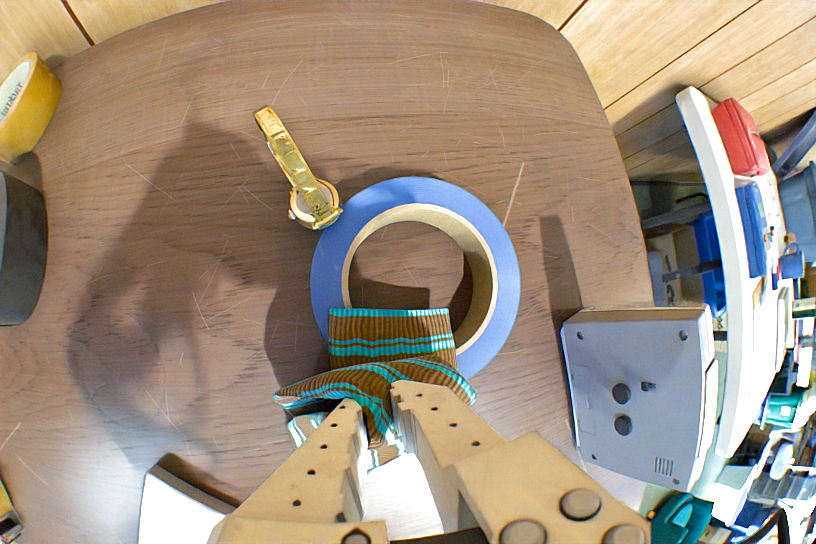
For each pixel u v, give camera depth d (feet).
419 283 0.590
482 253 0.553
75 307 0.416
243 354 0.499
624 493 0.627
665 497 3.526
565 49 0.830
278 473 0.175
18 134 0.326
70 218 0.436
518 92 0.730
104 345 0.425
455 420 0.231
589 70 1.268
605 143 0.783
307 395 0.322
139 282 0.469
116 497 0.346
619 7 0.783
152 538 0.312
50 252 0.409
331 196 0.487
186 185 0.519
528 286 0.641
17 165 0.382
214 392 0.474
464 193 0.549
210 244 0.516
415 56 0.678
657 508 3.443
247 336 0.507
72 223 0.437
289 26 0.621
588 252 0.696
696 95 1.151
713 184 1.140
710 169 1.140
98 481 0.340
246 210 0.541
